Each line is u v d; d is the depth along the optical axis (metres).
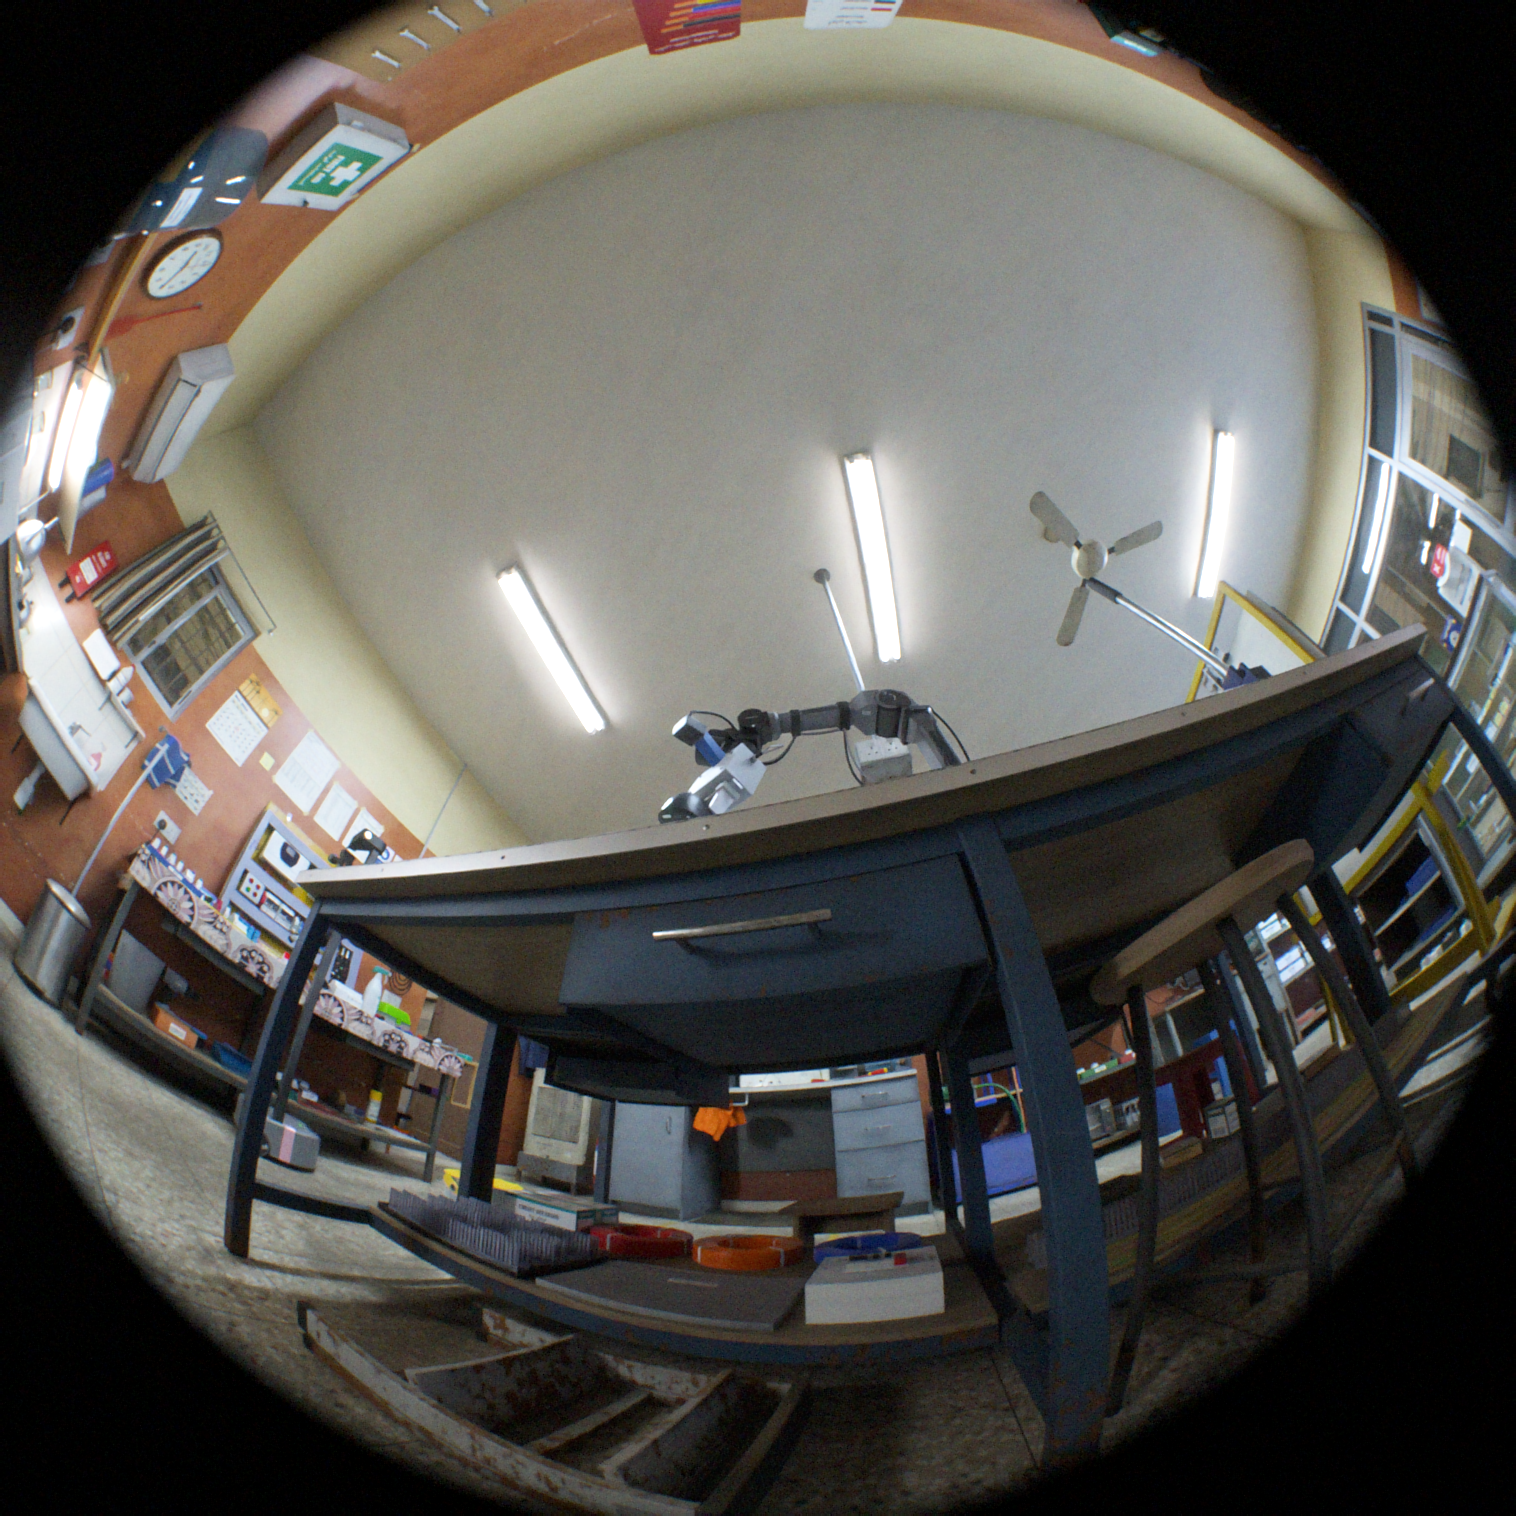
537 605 2.516
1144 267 1.050
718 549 2.361
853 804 0.458
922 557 2.366
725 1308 0.342
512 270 1.326
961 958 0.358
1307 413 1.170
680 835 0.493
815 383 1.794
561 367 1.697
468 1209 0.544
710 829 0.488
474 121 0.442
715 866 0.517
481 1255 0.387
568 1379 0.188
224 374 0.728
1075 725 3.159
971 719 3.123
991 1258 0.400
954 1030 0.571
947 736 3.228
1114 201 0.826
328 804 2.109
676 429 1.943
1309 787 0.404
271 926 1.417
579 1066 1.128
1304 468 1.454
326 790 2.115
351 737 2.376
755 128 0.907
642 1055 1.326
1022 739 3.252
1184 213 0.673
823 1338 0.252
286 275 0.623
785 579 2.475
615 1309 0.319
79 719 0.590
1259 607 0.893
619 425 1.915
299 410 1.526
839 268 1.411
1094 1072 1.810
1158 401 1.564
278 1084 0.951
